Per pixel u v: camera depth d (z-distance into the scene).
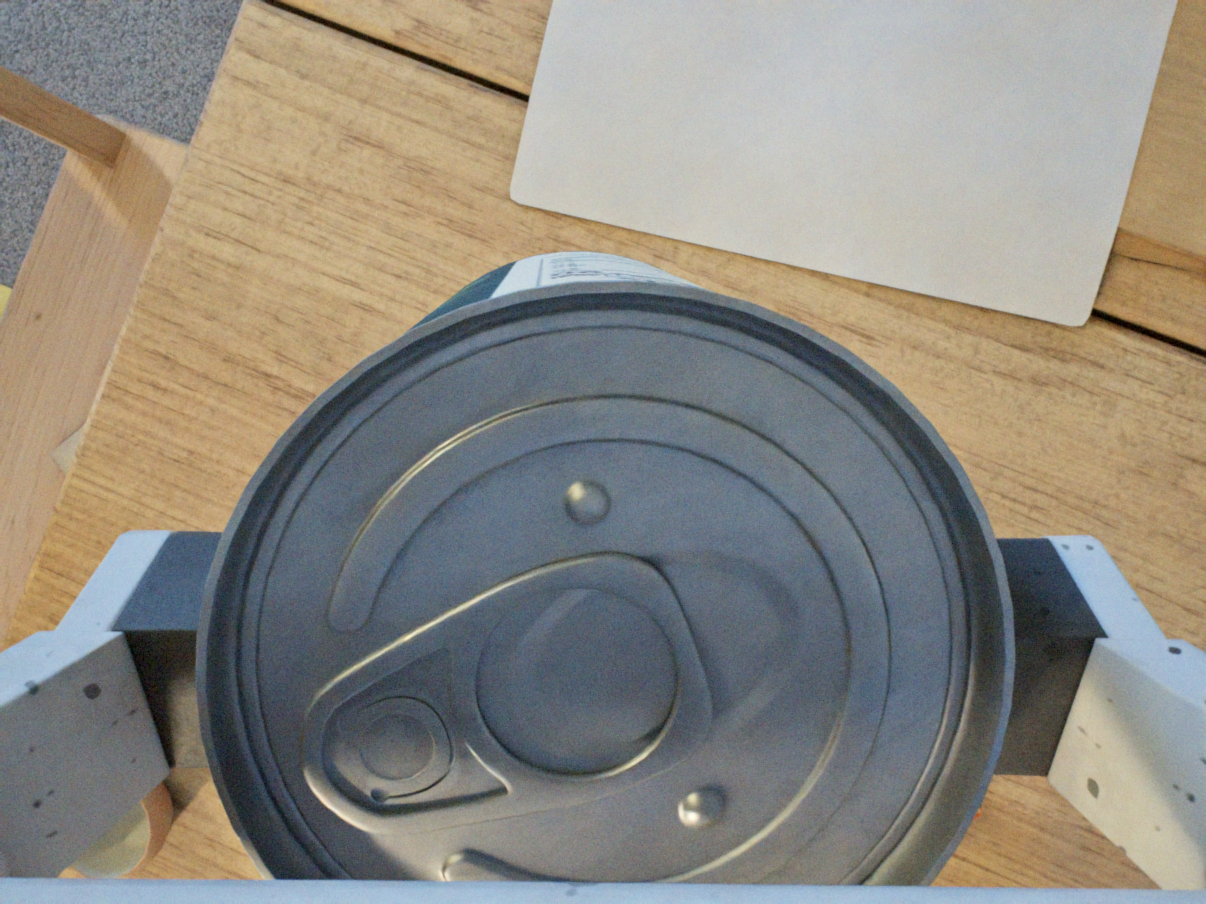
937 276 0.371
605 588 0.085
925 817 0.092
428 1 0.392
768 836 0.091
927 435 0.080
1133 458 0.368
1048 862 0.374
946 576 0.087
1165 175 0.358
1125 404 0.368
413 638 0.085
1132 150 0.358
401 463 0.082
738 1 0.375
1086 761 0.093
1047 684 0.092
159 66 1.178
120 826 0.408
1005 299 0.369
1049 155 0.361
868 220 0.372
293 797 0.089
